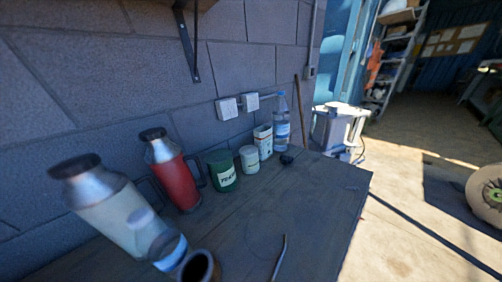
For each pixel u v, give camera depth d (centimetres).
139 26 34.3
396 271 89.3
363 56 203.6
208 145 59.3
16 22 24.0
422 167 168.0
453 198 129.3
